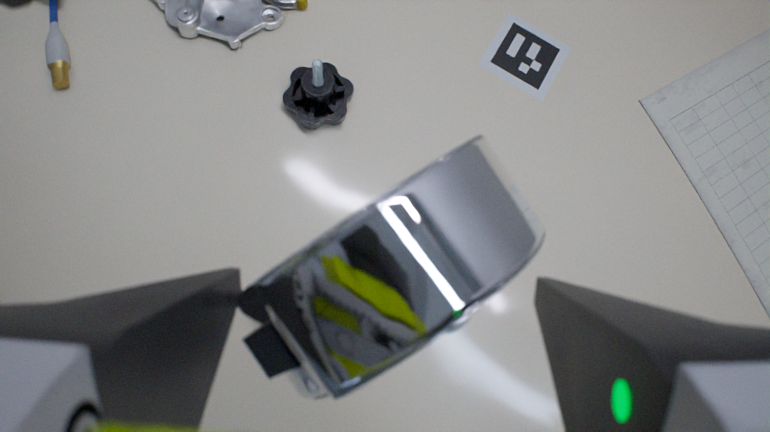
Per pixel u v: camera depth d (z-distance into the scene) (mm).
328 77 355
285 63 385
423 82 391
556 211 380
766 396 52
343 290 91
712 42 424
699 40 423
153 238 352
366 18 398
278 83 381
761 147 407
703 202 392
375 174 374
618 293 372
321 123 370
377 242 91
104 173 357
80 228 348
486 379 353
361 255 91
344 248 91
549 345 108
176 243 352
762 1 441
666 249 382
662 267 379
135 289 91
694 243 386
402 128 383
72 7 380
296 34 390
